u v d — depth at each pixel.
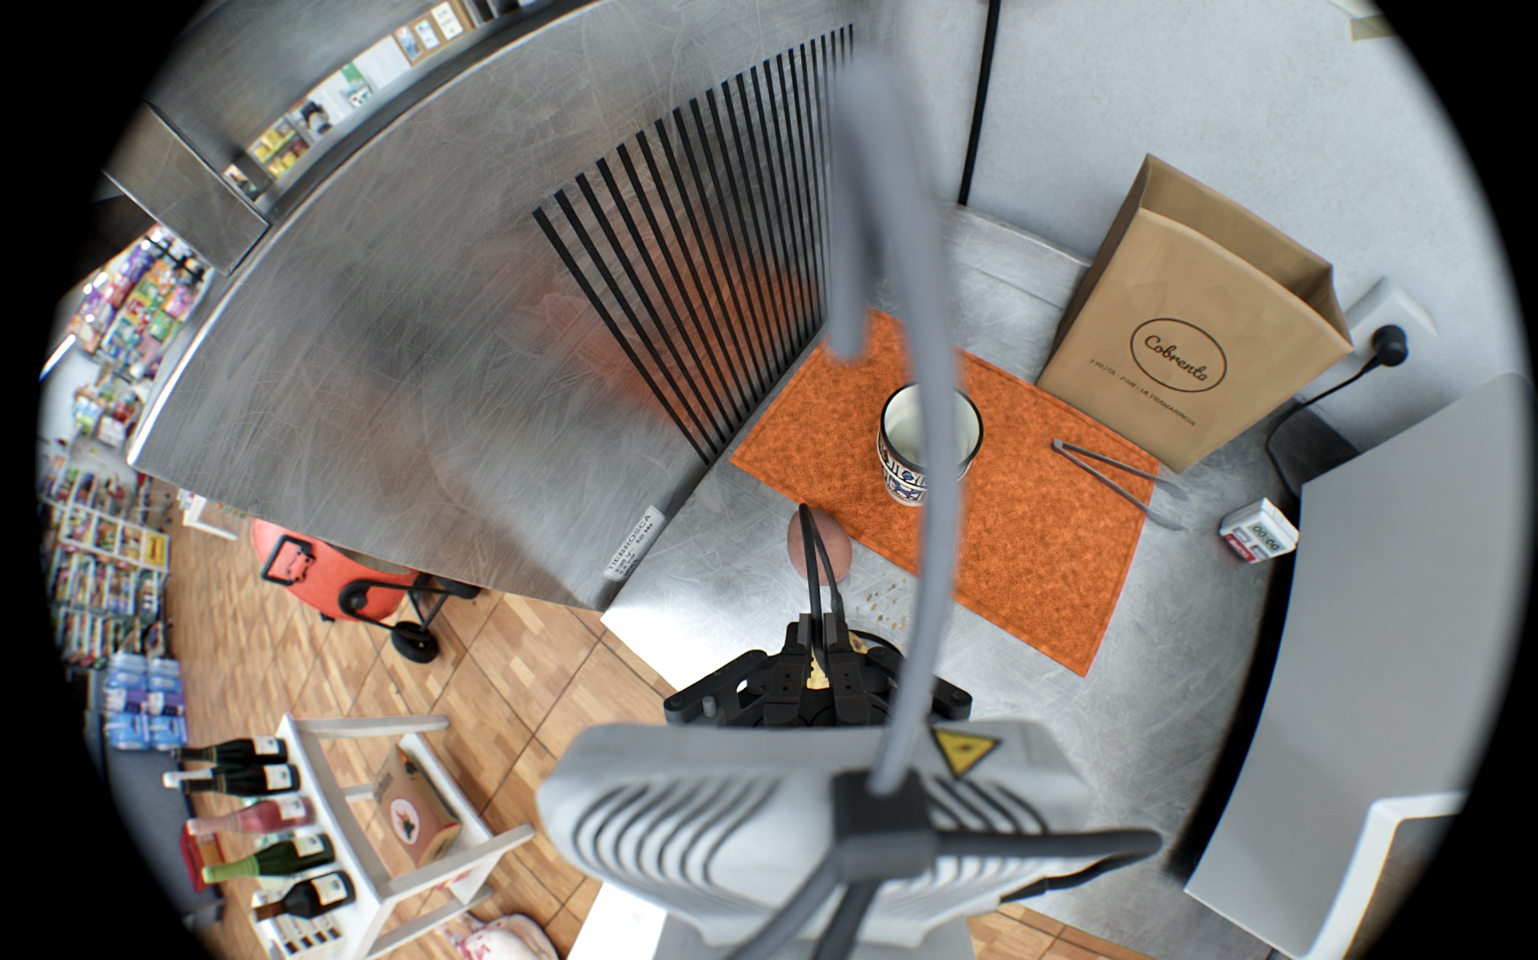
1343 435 0.296
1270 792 0.201
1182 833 0.255
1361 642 0.184
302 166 0.194
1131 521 0.388
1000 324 0.508
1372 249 0.179
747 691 0.195
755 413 0.499
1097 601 0.364
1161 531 0.381
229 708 1.300
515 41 0.117
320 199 0.093
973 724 0.060
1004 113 0.373
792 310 0.473
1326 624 0.234
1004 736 0.056
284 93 0.187
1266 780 0.213
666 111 0.205
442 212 0.141
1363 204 0.163
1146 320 0.307
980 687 0.357
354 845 0.535
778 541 0.438
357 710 1.263
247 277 0.082
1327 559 0.264
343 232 0.108
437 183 0.131
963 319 0.517
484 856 0.809
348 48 0.229
